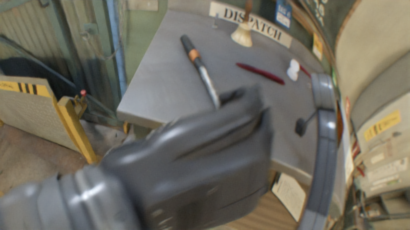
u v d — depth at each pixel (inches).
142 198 3.03
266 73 12.37
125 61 37.40
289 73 12.09
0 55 51.38
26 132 63.44
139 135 17.11
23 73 55.27
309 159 7.81
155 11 25.06
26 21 35.18
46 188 3.06
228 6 17.28
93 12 28.39
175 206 3.00
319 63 9.42
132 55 35.23
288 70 12.20
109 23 28.42
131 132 54.42
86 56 39.17
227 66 14.12
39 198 2.87
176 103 12.80
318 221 2.89
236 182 2.93
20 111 45.85
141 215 3.10
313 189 3.89
